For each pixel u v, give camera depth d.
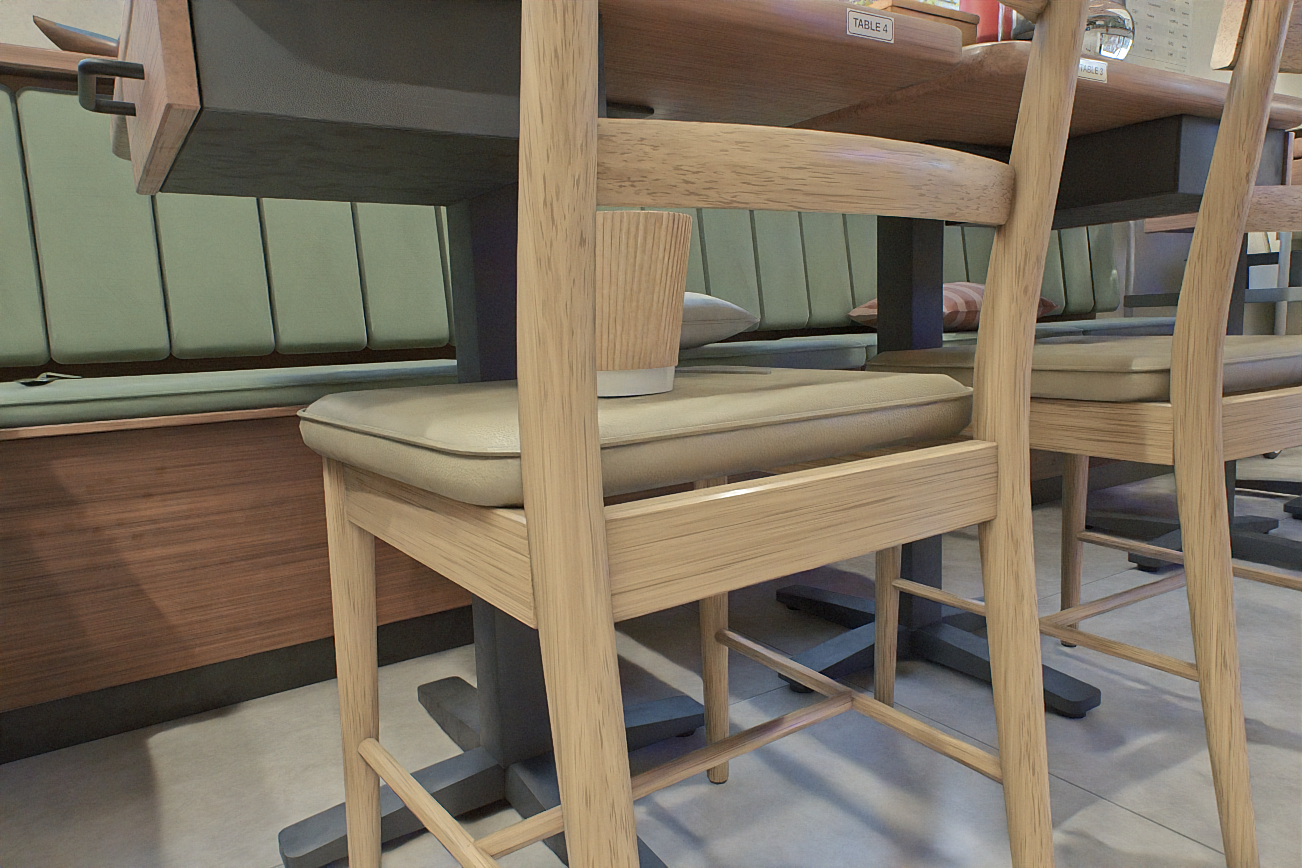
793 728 0.697
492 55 0.519
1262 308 3.611
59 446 1.016
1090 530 1.918
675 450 0.463
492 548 0.439
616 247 0.506
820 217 2.070
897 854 0.806
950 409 0.597
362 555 0.671
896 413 0.566
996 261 0.575
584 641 0.391
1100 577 1.590
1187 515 0.753
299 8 0.460
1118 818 0.854
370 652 0.687
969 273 2.367
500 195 0.835
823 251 2.067
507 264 0.845
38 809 0.951
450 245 0.869
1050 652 1.256
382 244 1.502
